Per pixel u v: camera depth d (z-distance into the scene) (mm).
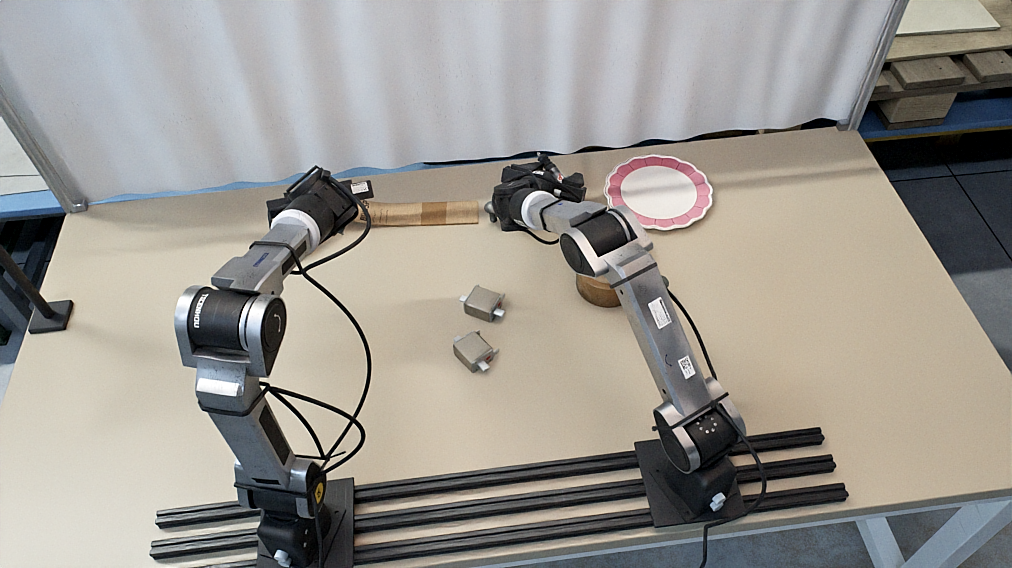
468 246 1424
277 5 1276
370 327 1313
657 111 1545
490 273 1381
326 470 933
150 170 1500
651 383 1226
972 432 1155
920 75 1846
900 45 1905
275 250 847
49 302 1355
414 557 1059
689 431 973
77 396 1244
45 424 1213
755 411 1188
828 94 1577
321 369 1262
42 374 1273
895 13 1388
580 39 1380
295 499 940
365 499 1108
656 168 1528
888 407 1186
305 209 914
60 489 1142
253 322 755
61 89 1345
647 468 1106
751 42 1443
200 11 1270
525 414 1198
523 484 1124
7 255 1220
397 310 1335
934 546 1388
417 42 1355
